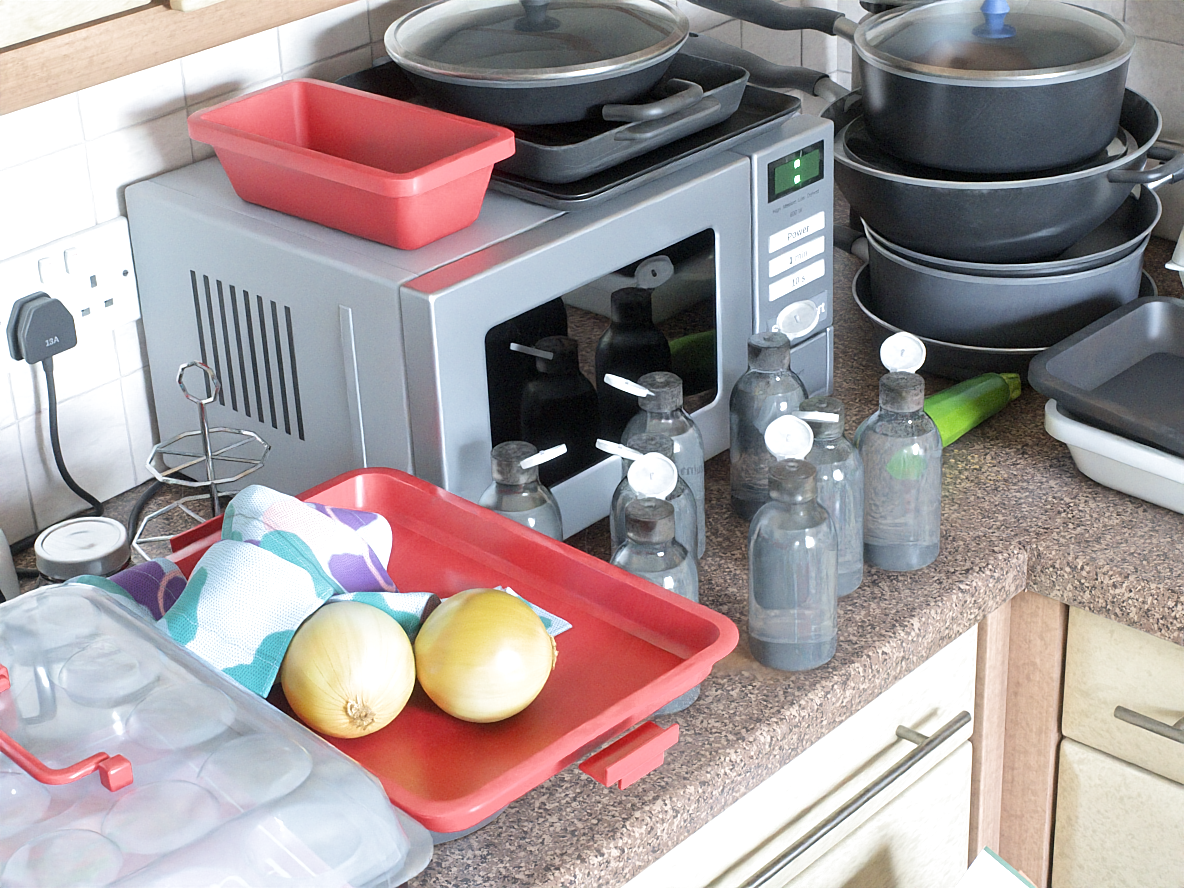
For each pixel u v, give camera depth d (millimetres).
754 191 1773
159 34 1382
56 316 1714
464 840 1422
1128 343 1857
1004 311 1914
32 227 1715
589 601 1466
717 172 1731
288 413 1708
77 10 1319
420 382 1579
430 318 1546
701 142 1771
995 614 1775
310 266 1619
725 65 1821
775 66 2090
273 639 1325
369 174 1560
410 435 1612
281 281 1651
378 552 1441
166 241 1738
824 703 1557
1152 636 1710
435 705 1374
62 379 1777
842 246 2128
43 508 1799
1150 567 1683
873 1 2117
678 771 1478
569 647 1426
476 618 1321
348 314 1606
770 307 1831
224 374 1750
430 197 1586
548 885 1381
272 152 1621
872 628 1624
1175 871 1778
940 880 1835
